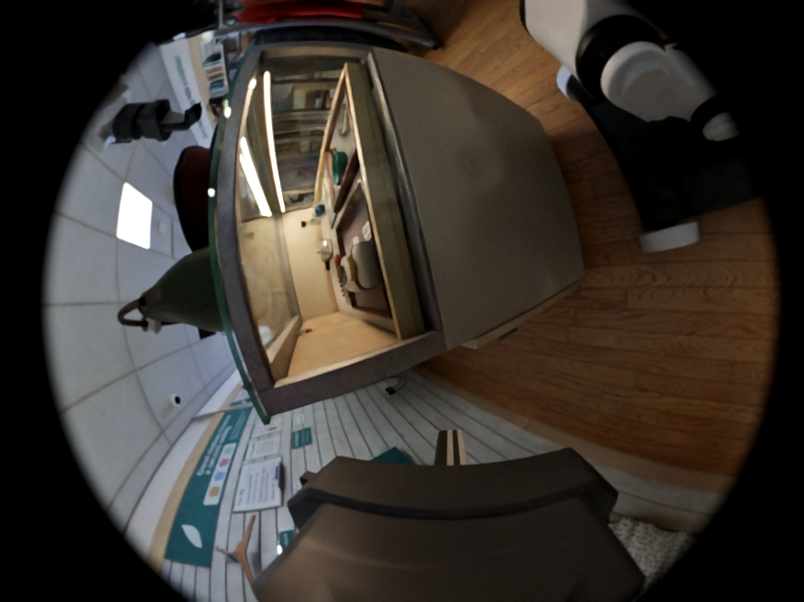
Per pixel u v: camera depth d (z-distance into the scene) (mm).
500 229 308
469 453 843
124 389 426
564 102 383
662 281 328
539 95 442
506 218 317
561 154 507
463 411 1194
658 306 353
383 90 206
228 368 2685
